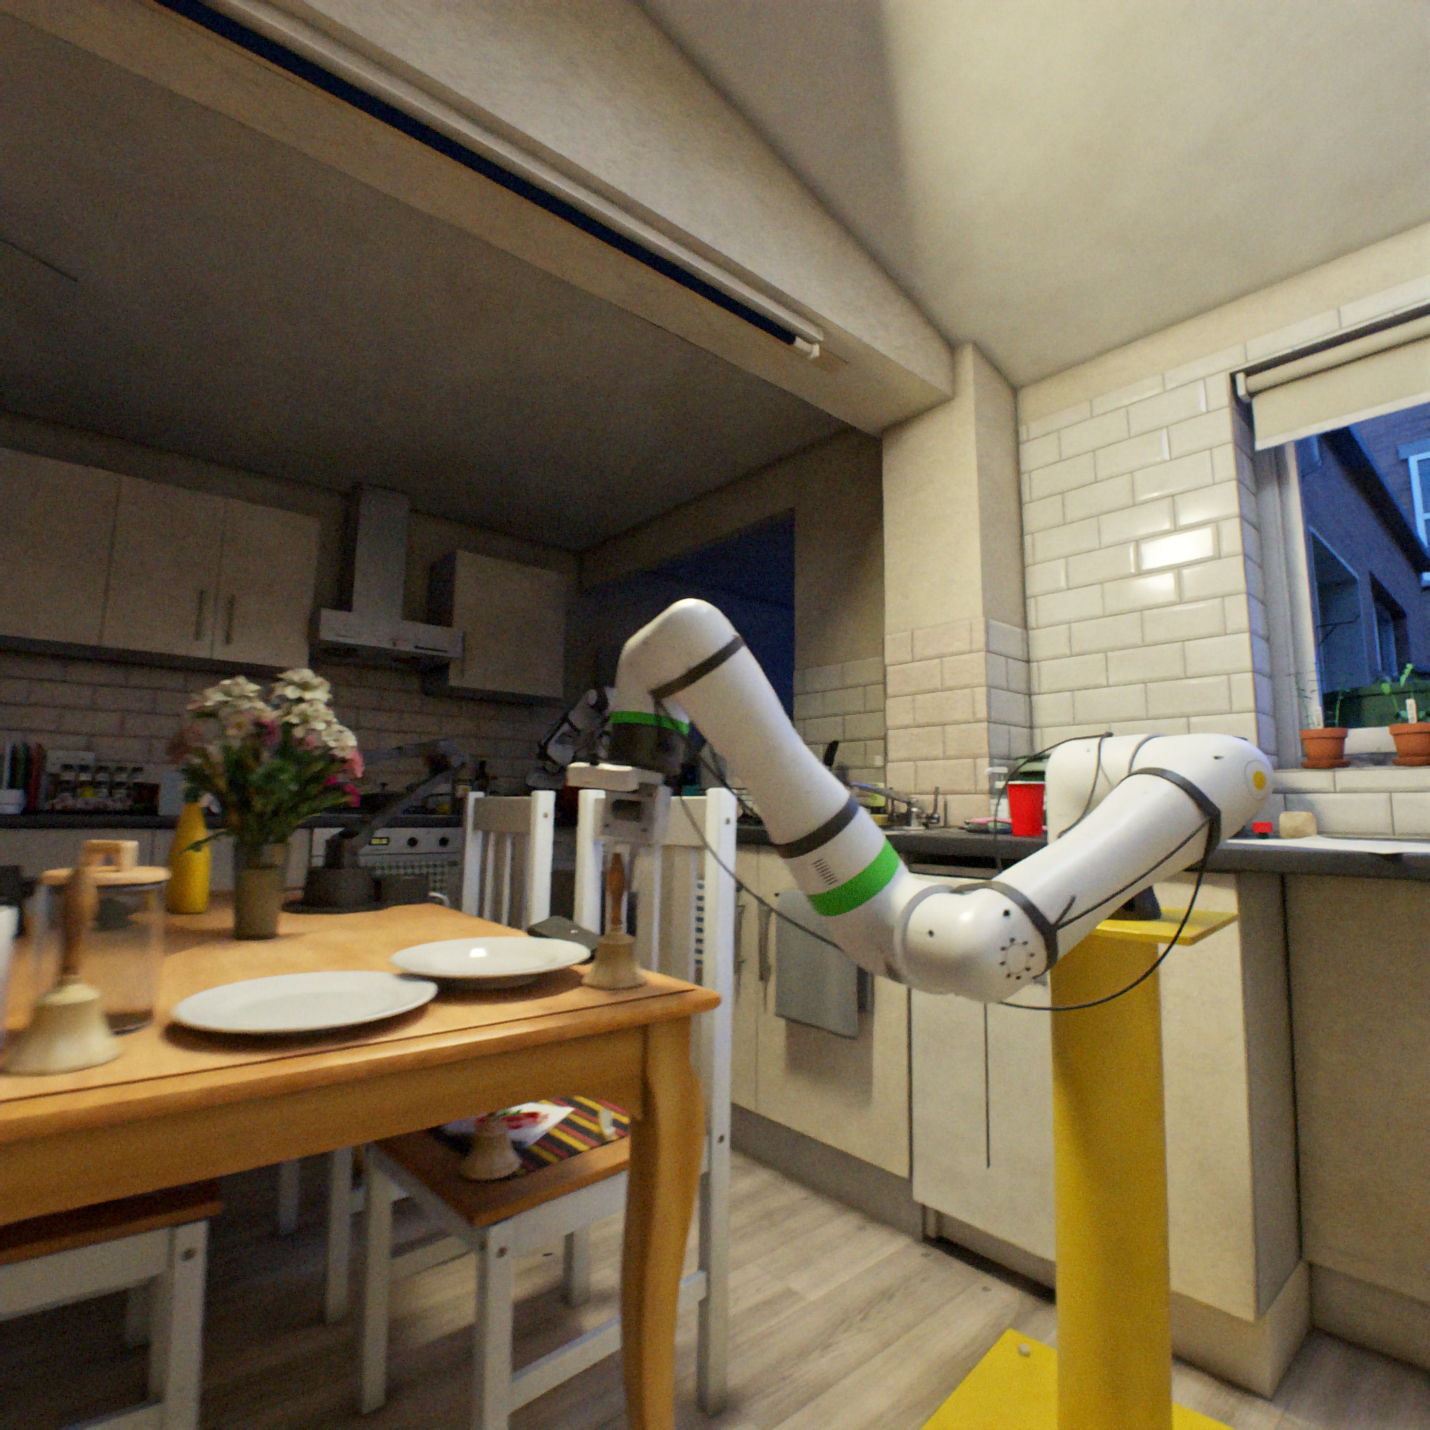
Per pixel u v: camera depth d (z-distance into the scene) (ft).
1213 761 2.938
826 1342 4.449
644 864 3.237
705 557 14.857
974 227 6.318
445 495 11.955
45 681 9.335
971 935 2.497
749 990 6.900
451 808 12.591
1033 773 6.690
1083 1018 3.396
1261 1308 3.905
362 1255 3.957
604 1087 2.788
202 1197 3.151
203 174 5.724
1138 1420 3.115
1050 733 7.328
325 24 3.853
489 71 4.406
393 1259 4.021
